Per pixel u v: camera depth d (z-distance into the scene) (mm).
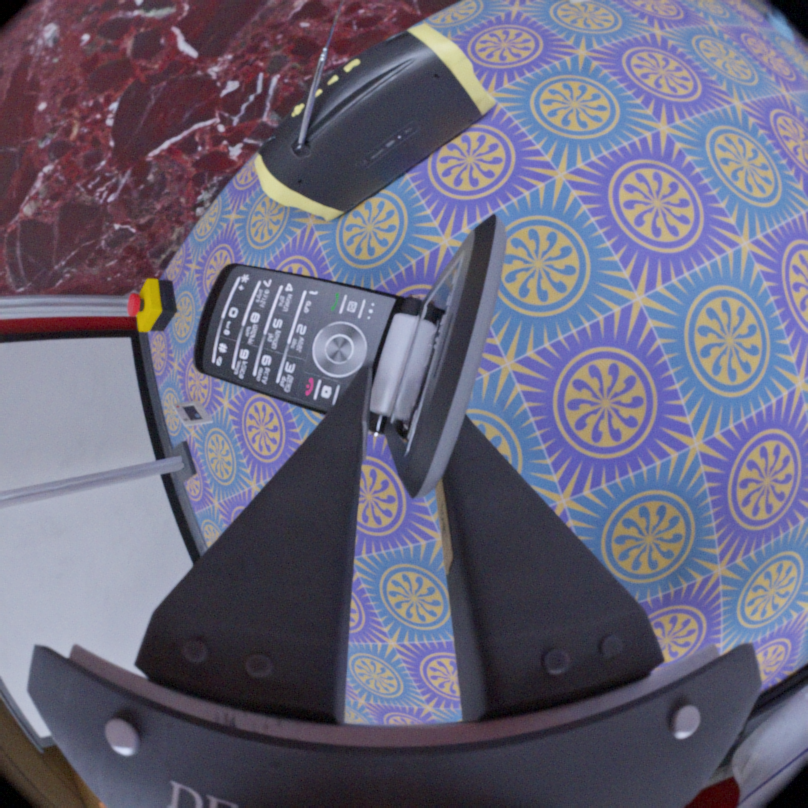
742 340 195
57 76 118
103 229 404
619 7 160
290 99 369
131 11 108
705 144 176
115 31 121
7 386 451
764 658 156
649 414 244
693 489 226
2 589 294
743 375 197
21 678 216
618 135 220
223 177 457
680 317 223
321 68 167
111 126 252
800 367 162
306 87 358
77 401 608
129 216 417
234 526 69
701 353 217
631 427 252
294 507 77
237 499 506
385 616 389
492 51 257
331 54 314
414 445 74
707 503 218
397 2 247
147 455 722
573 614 52
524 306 288
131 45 158
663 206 215
